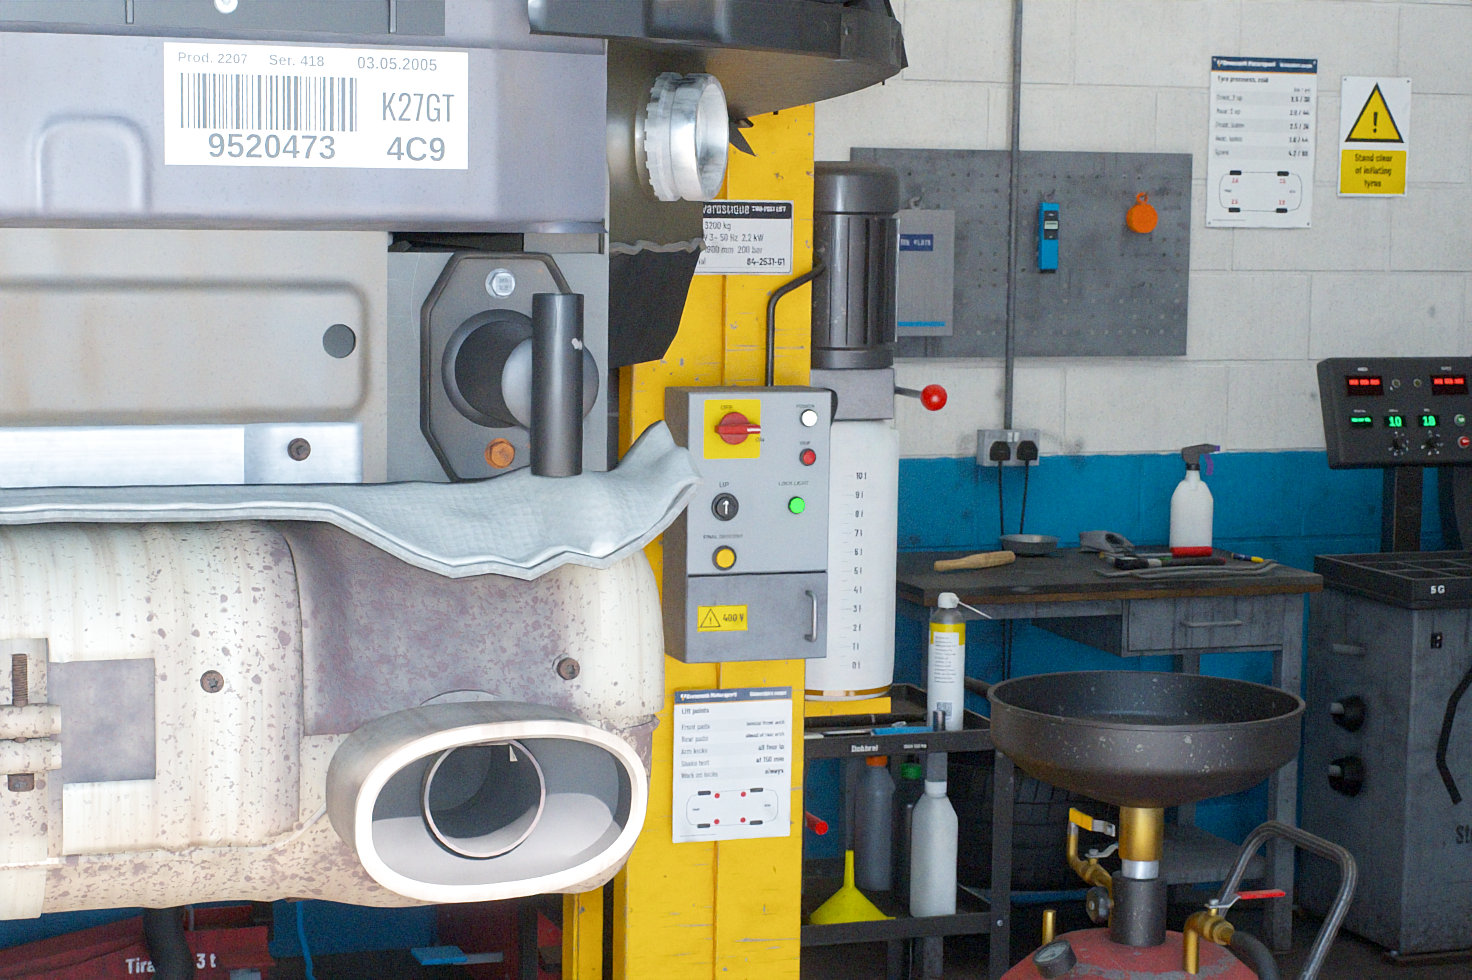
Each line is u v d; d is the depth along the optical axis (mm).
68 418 1591
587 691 1583
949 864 5326
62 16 1506
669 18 1662
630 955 4071
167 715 1497
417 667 1565
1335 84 7462
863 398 4198
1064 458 7328
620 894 4086
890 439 4226
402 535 1569
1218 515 7486
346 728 1537
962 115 7140
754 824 4092
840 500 4178
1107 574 6769
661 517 1600
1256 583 6823
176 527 1565
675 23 1665
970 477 7250
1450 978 6793
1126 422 7373
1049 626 7125
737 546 3929
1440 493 7632
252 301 1611
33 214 1513
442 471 1678
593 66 1671
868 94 7054
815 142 7023
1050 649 7371
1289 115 7424
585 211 1676
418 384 1668
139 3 1521
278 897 1576
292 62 1558
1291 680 6917
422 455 1674
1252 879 7077
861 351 4172
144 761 1506
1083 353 7291
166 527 1548
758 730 4079
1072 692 4045
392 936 6893
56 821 1496
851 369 4188
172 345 1599
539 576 1608
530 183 1638
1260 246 7443
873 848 5563
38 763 1468
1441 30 7546
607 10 1638
